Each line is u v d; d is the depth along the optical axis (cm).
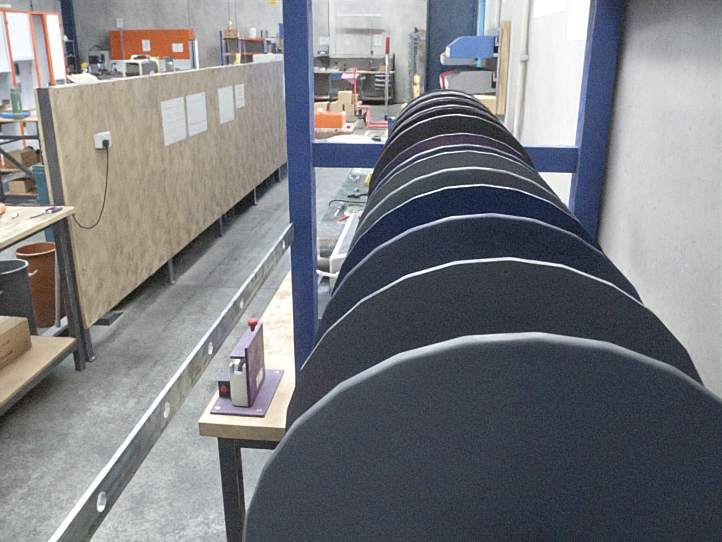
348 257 34.7
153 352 361.3
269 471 17.9
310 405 24.1
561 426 16.5
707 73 64.0
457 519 17.8
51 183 317.2
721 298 59.6
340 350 23.2
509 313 22.1
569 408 16.3
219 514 236.6
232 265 502.8
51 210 304.2
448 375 16.3
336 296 28.9
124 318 405.8
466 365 16.2
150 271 422.4
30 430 287.1
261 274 86.6
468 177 37.5
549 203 32.6
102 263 357.4
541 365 15.9
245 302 79.1
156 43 1831.3
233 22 1834.0
